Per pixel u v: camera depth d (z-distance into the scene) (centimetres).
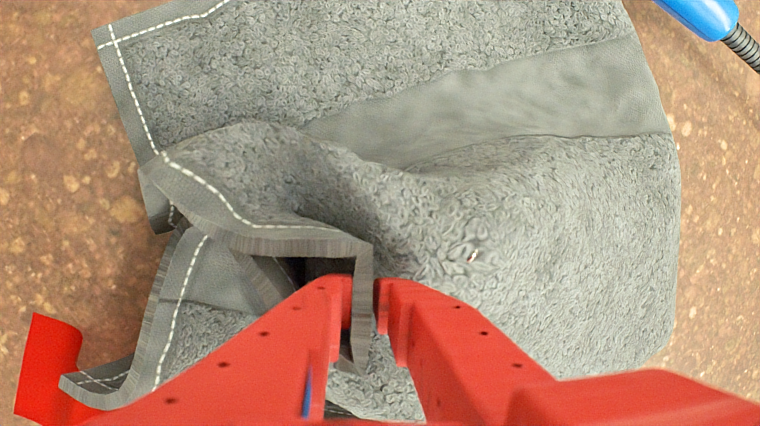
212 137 9.8
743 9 18.4
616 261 13.3
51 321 14.5
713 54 18.2
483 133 14.0
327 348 7.9
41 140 13.8
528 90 15.7
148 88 13.9
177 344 11.3
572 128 15.2
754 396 21.4
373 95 14.9
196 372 5.6
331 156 10.1
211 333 12.2
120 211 14.6
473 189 10.1
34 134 13.8
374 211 10.1
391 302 9.2
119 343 15.0
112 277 14.8
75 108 13.9
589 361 13.7
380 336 11.8
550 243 11.0
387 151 14.1
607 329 13.9
